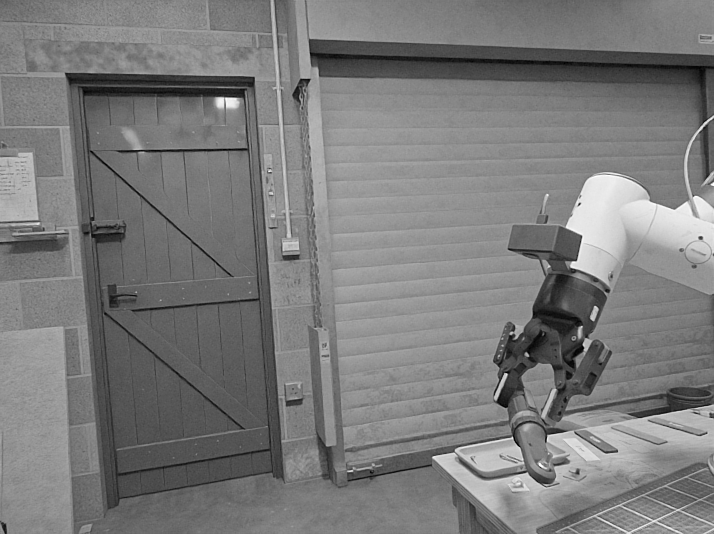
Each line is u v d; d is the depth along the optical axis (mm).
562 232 579
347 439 2661
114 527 2354
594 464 861
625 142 3142
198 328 2704
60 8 2348
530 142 2969
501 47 2613
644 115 3171
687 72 3261
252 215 2765
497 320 2897
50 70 2344
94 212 2562
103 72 2401
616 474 821
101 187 2568
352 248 2685
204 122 2690
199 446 2697
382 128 2735
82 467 2413
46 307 2360
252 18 2572
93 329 2495
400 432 2737
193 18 2500
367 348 2698
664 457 869
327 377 2443
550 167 2994
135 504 2563
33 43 2324
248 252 2763
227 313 2741
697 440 929
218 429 2742
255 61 2581
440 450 2783
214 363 2729
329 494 2532
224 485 2707
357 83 2700
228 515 2394
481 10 2570
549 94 3005
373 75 2724
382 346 2720
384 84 2739
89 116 2547
